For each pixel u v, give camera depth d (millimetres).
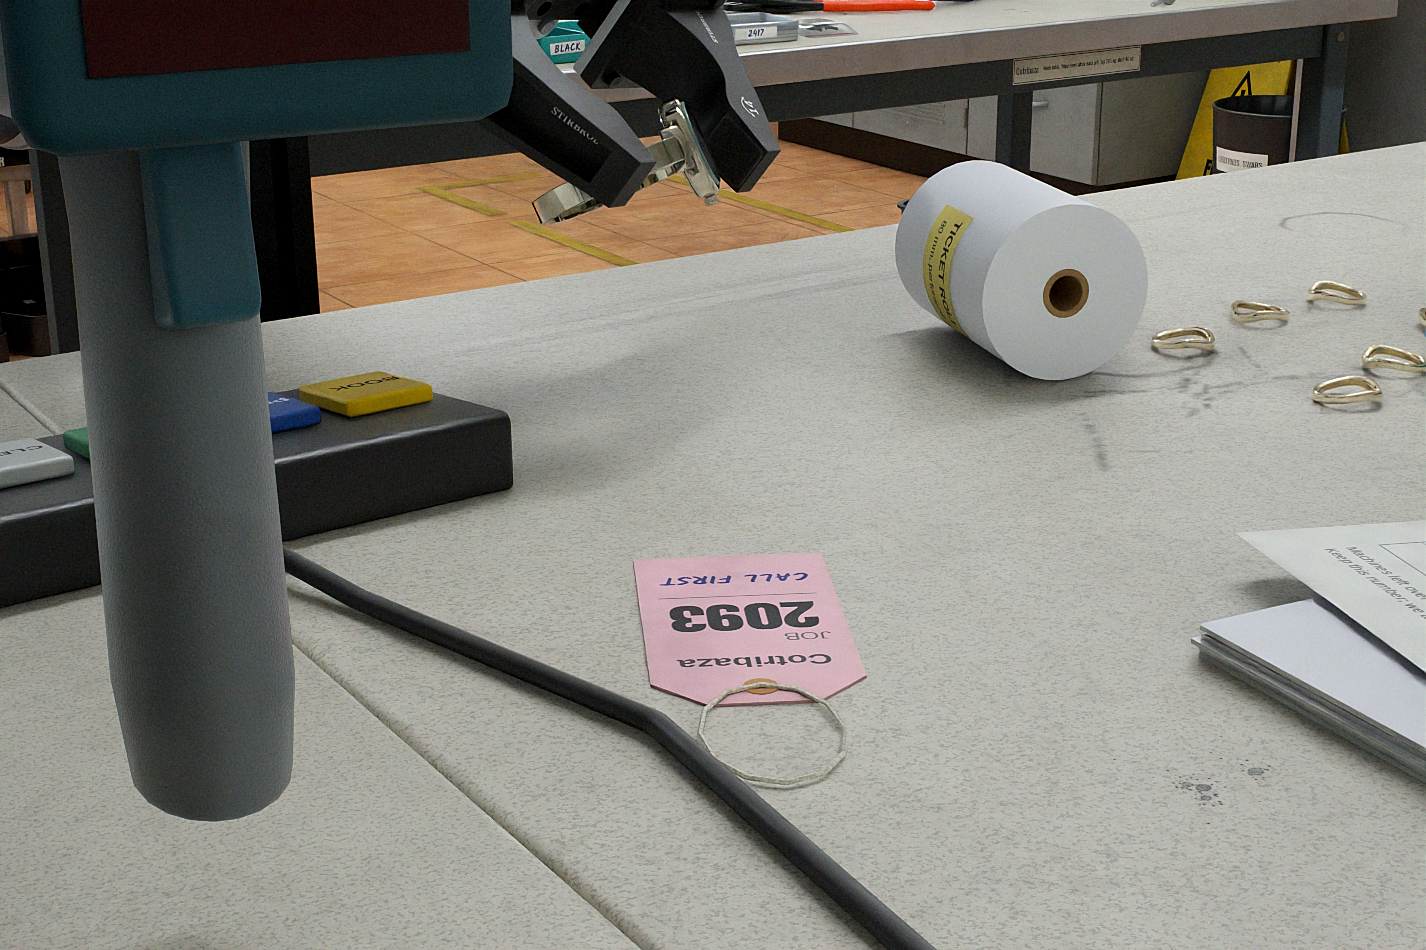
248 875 403
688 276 850
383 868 405
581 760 447
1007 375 715
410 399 613
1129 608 524
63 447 597
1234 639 483
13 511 527
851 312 795
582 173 622
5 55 251
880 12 2472
